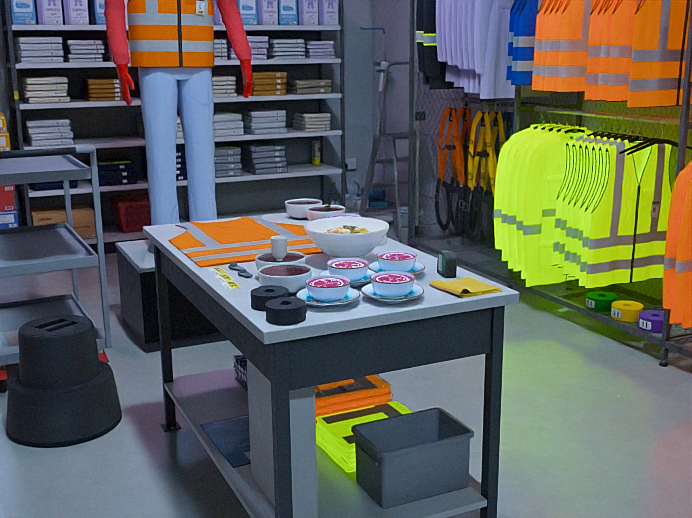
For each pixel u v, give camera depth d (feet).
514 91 15.429
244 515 8.505
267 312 6.397
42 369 9.983
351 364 6.674
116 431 10.405
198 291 8.431
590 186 13.054
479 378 11.957
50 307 13.776
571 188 13.407
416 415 8.054
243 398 9.808
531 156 13.901
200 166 13.614
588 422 10.528
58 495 8.921
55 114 19.642
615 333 13.769
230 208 21.972
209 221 10.181
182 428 10.470
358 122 23.124
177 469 9.449
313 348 6.496
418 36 16.581
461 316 7.035
